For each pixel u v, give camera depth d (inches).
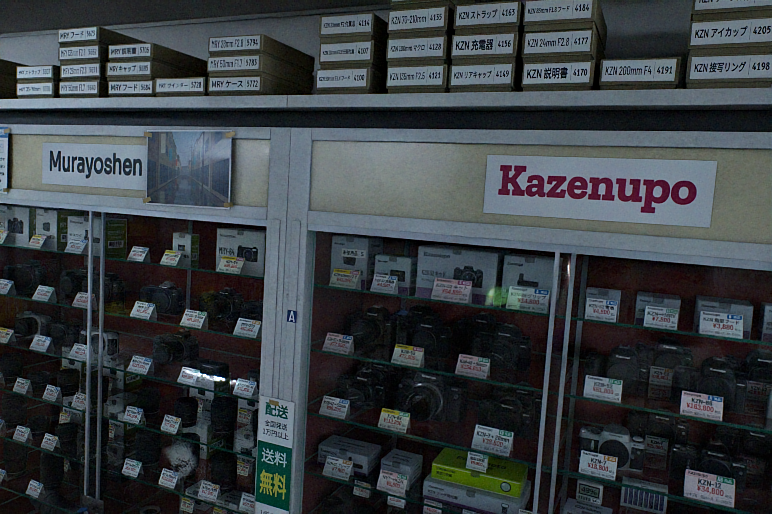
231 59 61.51
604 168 48.82
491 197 52.67
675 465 52.89
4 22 94.71
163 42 89.06
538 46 50.03
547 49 49.75
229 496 81.58
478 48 51.72
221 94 62.70
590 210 49.44
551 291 55.20
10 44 102.30
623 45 64.10
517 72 51.90
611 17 64.42
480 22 51.43
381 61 57.83
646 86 46.91
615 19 64.27
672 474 53.05
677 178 46.74
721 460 50.99
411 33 54.16
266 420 63.24
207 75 74.71
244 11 80.86
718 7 44.20
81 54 70.43
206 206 64.72
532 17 49.75
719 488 49.35
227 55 62.03
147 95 67.58
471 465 59.79
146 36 90.29
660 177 47.21
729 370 50.29
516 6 50.16
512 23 50.39
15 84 83.47
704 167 45.96
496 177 52.39
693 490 49.88
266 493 63.79
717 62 44.52
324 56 57.91
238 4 78.00
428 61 53.69
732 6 43.84
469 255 58.13
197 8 80.85
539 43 49.98
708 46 44.68
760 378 55.85
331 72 57.50
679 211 46.82
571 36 48.91
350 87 56.82
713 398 49.34
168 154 66.40
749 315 48.81
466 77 52.34
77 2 81.64
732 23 43.97
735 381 50.61
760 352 56.68
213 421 71.47
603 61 47.84
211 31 85.47
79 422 90.44
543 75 49.89
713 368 50.80
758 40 43.38
